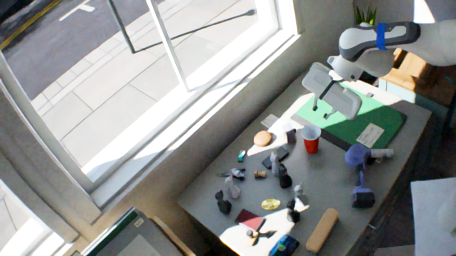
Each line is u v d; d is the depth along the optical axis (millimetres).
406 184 1716
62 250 1131
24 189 938
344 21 2066
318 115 1555
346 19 2077
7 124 833
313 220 1223
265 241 1210
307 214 1246
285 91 1726
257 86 1633
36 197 983
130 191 1274
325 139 1465
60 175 1033
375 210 1181
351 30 875
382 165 1304
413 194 1140
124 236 1111
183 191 1448
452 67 1511
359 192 1172
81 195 1124
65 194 1071
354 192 1181
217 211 1345
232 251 1354
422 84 1462
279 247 1140
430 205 1084
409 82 1517
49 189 1034
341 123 1491
